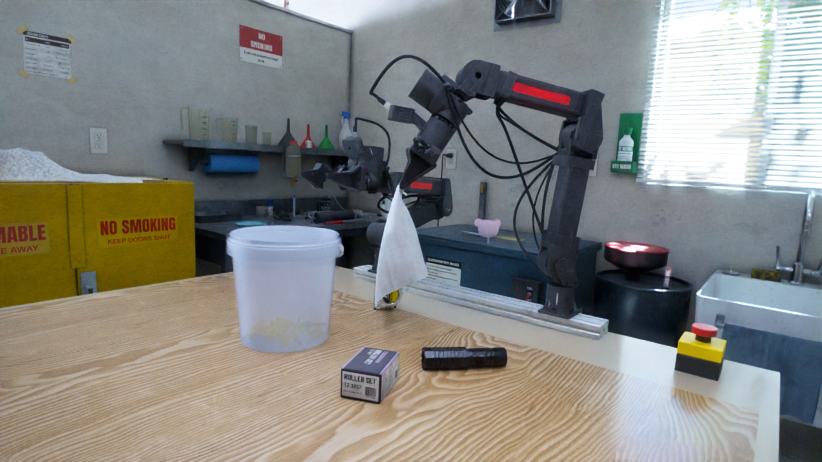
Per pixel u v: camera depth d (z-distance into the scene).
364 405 0.643
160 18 2.231
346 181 1.086
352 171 1.078
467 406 0.654
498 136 2.576
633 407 0.670
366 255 3.286
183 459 0.504
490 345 0.887
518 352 0.859
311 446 0.543
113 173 2.164
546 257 0.973
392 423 0.601
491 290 2.019
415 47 2.867
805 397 1.315
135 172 2.239
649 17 2.060
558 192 0.972
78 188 1.640
